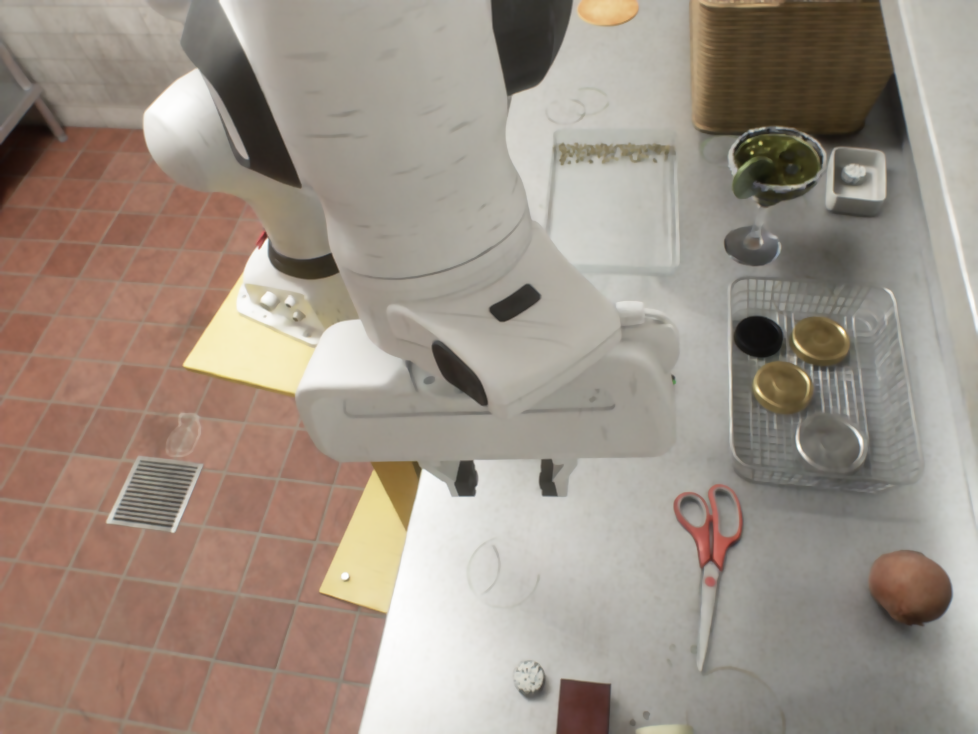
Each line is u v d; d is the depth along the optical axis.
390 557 1.788
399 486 1.492
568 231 1.126
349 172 0.258
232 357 1.017
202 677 1.687
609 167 1.193
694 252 1.079
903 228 1.068
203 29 0.295
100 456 2.048
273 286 0.980
